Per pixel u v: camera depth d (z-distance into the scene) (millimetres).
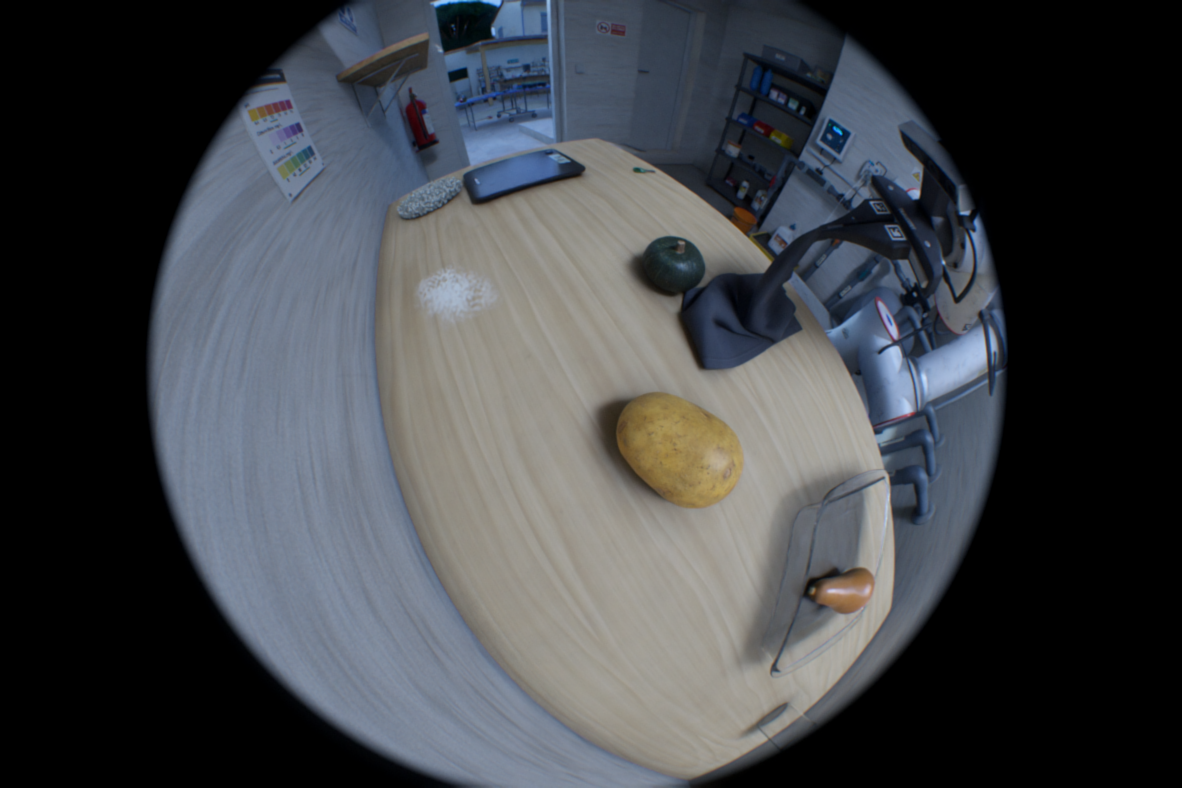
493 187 336
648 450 144
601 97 1287
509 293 261
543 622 137
